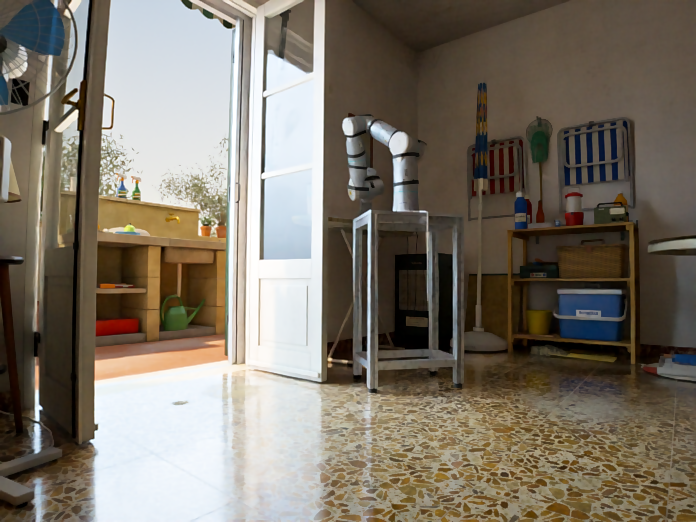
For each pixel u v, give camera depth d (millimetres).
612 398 1816
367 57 3434
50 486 998
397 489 1032
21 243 1608
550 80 3298
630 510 906
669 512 889
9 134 1577
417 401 1808
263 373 2337
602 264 2742
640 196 2899
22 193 1612
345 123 2404
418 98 4050
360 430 1452
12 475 1042
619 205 2799
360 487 1043
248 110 2678
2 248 1558
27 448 1220
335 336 3057
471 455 1236
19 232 1603
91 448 1244
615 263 2694
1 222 1556
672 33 2786
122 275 3753
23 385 1601
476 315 3249
